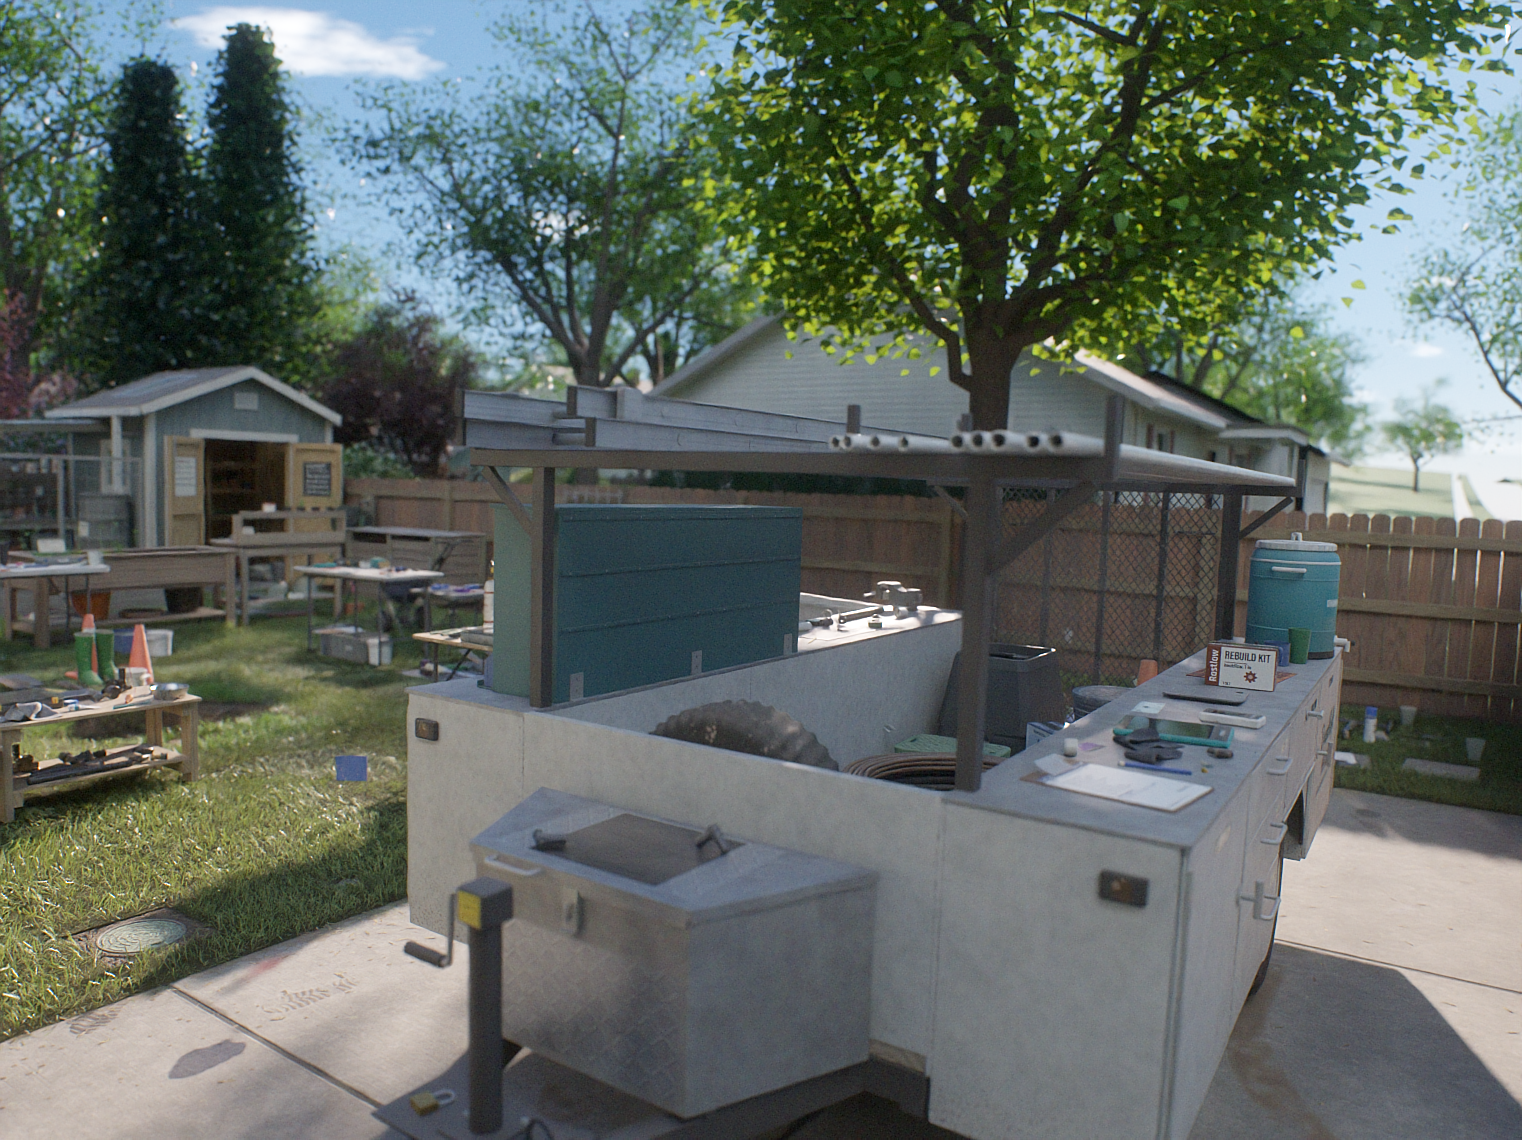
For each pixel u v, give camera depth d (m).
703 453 2.325
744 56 6.578
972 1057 1.981
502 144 29.102
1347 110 8.057
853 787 2.093
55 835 4.203
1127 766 2.253
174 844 4.318
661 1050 1.878
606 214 31.292
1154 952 1.786
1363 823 5.127
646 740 2.380
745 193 8.700
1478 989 3.350
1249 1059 2.910
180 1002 3.026
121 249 21.652
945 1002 2.007
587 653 2.790
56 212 28.041
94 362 21.330
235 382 13.412
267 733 6.075
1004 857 1.927
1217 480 3.636
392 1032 2.922
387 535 12.847
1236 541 4.339
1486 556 7.537
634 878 1.949
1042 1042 1.904
